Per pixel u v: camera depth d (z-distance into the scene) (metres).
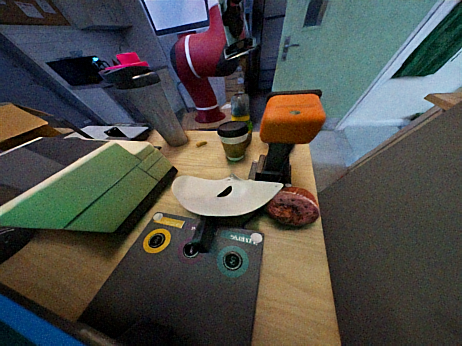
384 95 1.438
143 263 0.173
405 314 0.112
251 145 0.359
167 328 0.127
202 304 0.139
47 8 1.420
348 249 0.187
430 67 1.164
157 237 0.192
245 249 0.171
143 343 0.107
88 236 0.226
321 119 0.119
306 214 0.154
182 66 0.490
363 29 0.981
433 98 0.520
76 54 1.515
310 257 0.170
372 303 0.140
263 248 0.184
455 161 0.102
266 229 0.201
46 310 0.085
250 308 0.133
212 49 0.422
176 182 0.222
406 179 0.133
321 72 1.267
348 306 0.167
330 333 0.127
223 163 0.320
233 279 0.151
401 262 0.122
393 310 0.120
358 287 0.159
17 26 1.293
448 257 0.095
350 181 0.212
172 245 0.184
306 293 0.148
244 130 0.233
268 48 2.799
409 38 0.983
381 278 0.136
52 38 1.495
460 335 0.084
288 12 1.005
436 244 0.103
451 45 1.034
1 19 1.208
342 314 0.174
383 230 0.145
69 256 0.206
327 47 1.111
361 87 1.286
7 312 0.077
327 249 0.233
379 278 0.138
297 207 0.153
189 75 0.525
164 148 0.398
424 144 0.124
